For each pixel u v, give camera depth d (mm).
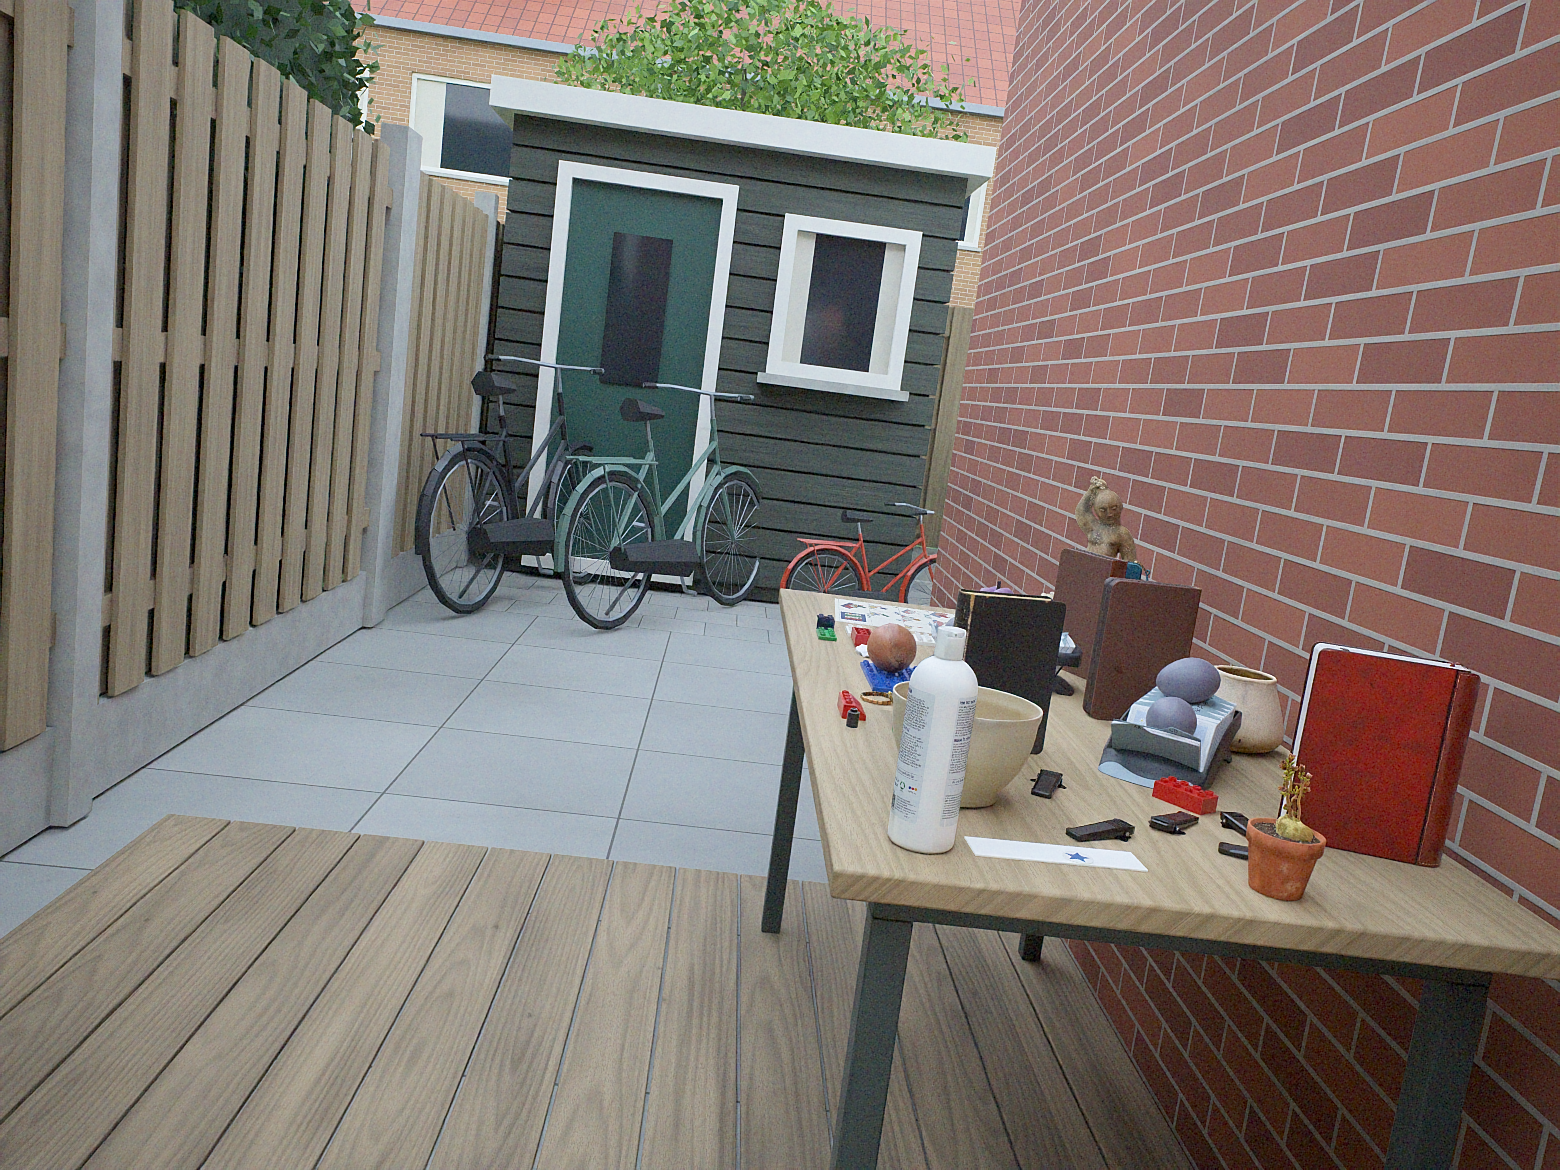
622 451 6354
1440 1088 1193
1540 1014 1229
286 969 2182
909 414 6384
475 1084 1913
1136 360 2710
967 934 2692
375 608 4830
